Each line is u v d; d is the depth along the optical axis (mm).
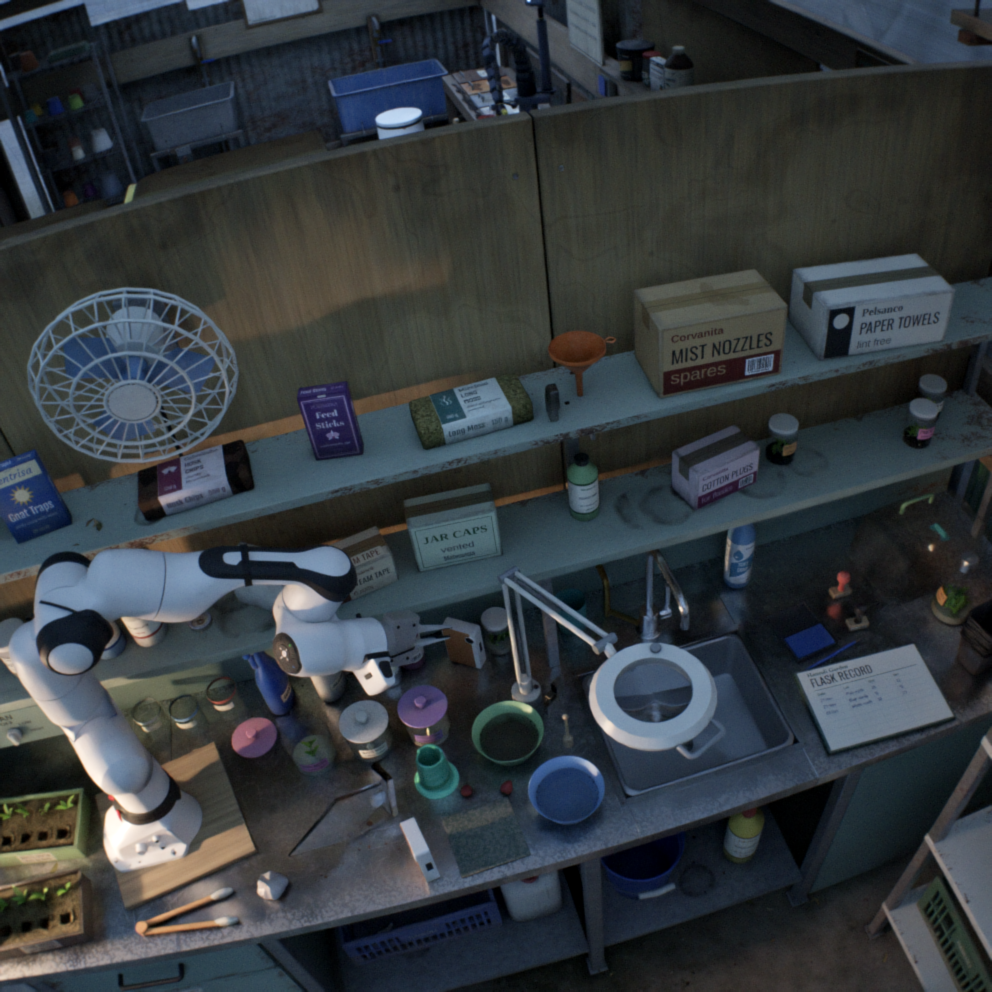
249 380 1587
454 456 1529
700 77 3027
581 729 1848
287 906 1614
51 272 1349
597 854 1655
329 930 2426
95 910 1623
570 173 1475
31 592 1773
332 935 2414
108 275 1382
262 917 1600
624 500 1856
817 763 1718
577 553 1763
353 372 1634
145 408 1243
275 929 1580
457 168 1422
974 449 1854
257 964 1727
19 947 1523
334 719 1928
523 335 1673
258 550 1391
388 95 5862
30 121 5409
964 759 1960
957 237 1758
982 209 1722
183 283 1430
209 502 1506
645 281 1657
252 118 6302
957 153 1615
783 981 2176
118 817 1624
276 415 1652
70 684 1359
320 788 1804
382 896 1617
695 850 2314
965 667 1827
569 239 1561
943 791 2065
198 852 1696
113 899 1640
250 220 1390
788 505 1797
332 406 1481
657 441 1936
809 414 1998
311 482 1520
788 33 2363
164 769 1689
